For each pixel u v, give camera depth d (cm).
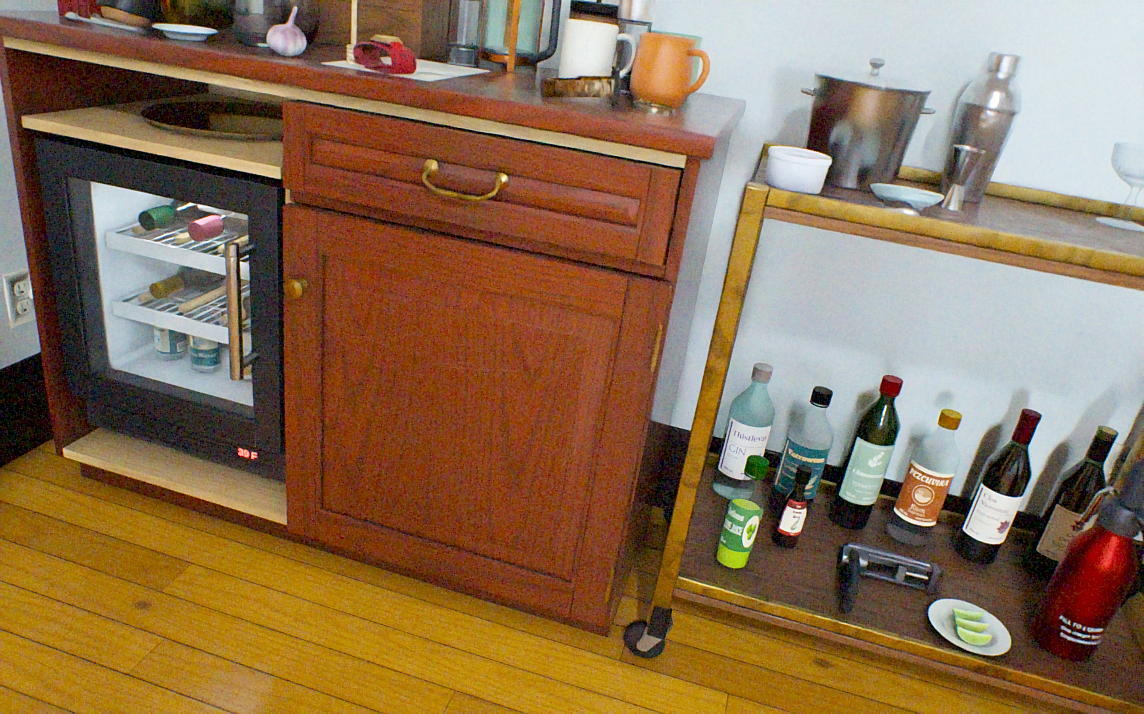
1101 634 124.9
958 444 159.5
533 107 104.8
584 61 121.5
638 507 139.1
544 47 153.2
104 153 130.4
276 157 127.0
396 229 116.7
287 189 119.4
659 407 132.1
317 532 142.8
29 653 123.9
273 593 142.2
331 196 117.6
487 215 112.1
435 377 124.2
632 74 120.2
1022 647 128.6
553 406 120.4
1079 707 119.4
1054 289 144.3
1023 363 150.5
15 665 121.7
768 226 154.1
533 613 145.4
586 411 119.7
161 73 120.1
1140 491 117.2
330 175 116.4
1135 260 96.0
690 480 122.7
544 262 112.4
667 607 132.5
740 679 137.8
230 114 151.8
